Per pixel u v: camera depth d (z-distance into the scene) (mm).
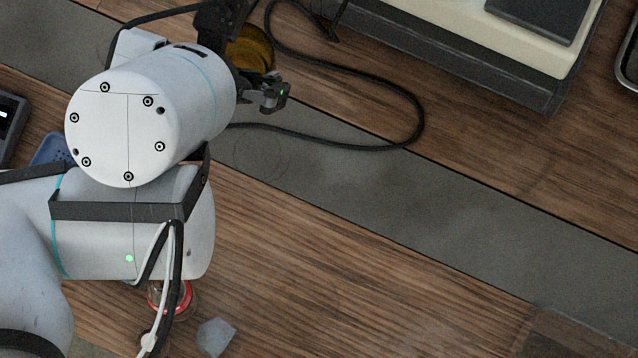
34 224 1189
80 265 1196
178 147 1146
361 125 1749
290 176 1735
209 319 1700
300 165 1737
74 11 1777
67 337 1156
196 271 1196
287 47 1769
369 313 1702
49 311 1138
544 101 1693
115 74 1130
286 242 1719
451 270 1712
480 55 1663
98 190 1186
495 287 1709
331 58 1766
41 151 1728
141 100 1126
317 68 1763
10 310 1118
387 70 1763
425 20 1671
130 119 1131
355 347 1694
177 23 1775
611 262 1713
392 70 1763
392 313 1702
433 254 1716
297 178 1734
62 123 1748
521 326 1698
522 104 1744
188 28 1774
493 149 1743
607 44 1769
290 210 1726
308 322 1700
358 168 1736
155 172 1142
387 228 1722
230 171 1736
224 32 1325
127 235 1172
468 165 1739
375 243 1718
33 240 1182
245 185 1732
